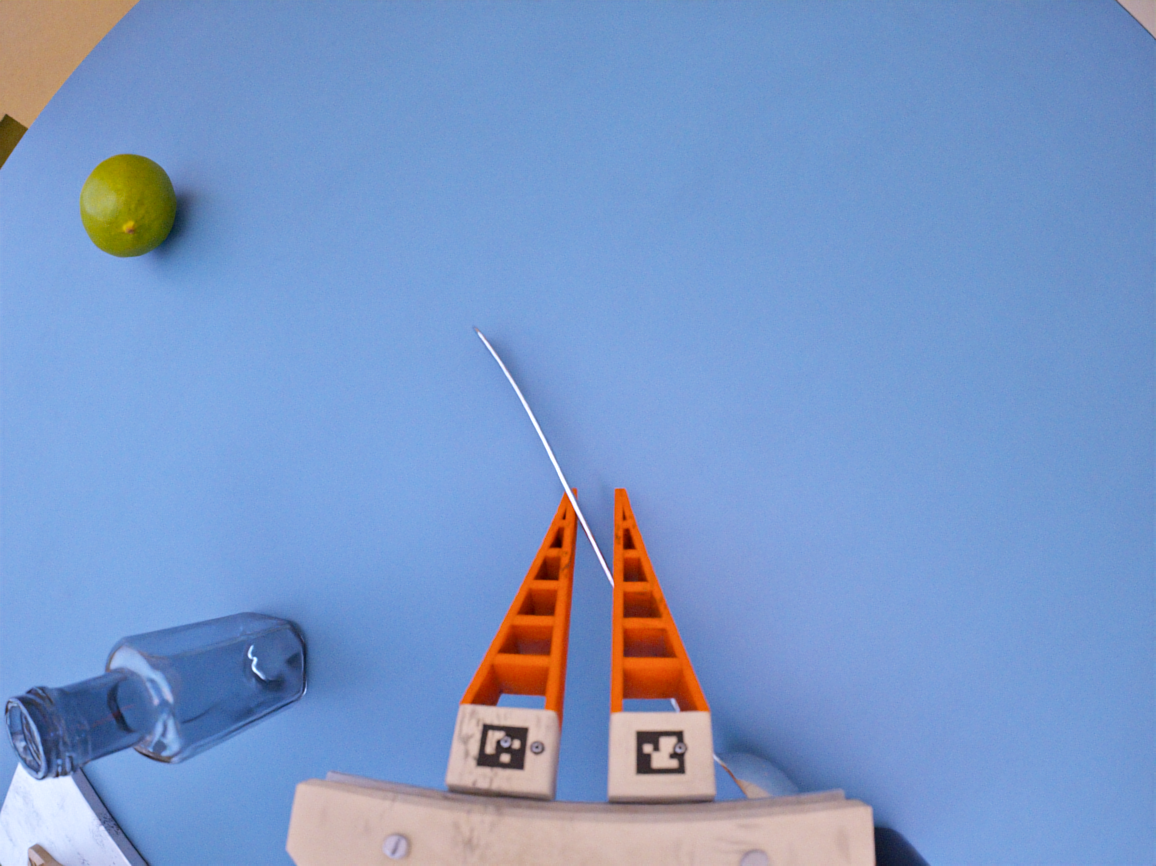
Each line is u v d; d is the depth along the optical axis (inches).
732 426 8.33
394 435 8.81
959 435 7.95
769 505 8.14
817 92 8.92
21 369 10.24
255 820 8.21
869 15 9.08
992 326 8.09
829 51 9.02
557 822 3.92
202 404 9.30
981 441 7.89
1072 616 7.29
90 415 9.66
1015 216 8.26
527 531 8.43
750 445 8.27
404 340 9.00
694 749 4.67
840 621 7.81
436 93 9.65
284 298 9.37
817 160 8.74
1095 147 8.23
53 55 13.65
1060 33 8.66
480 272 9.02
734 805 4.35
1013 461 7.78
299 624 8.59
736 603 8.01
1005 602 7.51
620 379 8.58
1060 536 7.51
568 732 7.99
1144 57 8.34
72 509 9.44
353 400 8.96
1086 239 8.04
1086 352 7.82
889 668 7.62
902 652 7.63
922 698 7.49
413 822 3.88
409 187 9.39
